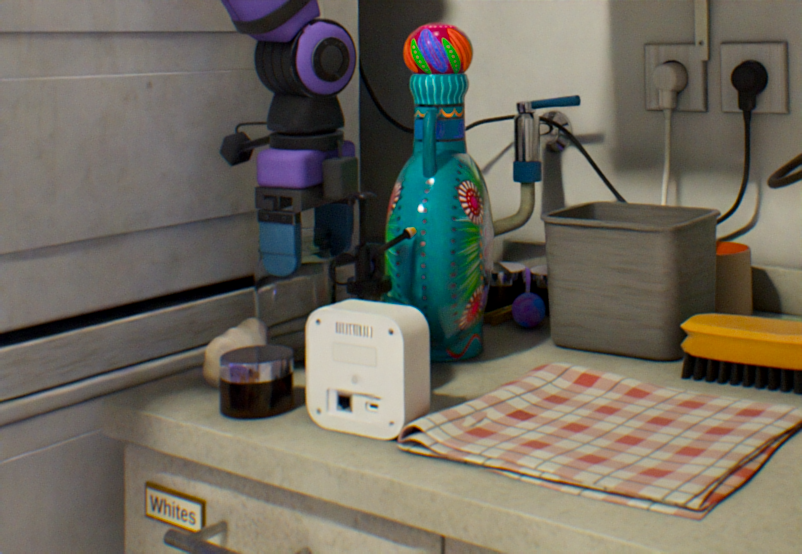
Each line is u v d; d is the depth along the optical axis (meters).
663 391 0.969
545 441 0.852
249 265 1.199
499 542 0.747
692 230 1.102
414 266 1.032
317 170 1.065
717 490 0.761
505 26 1.496
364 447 0.862
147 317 1.094
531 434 0.868
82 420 1.034
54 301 1.015
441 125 1.112
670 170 1.355
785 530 0.706
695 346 1.019
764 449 0.835
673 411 0.917
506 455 0.818
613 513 0.735
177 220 1.124
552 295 1.136
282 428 0.908
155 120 1.107
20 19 0.996
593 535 0.707
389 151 1.605
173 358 1.117
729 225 1.311
